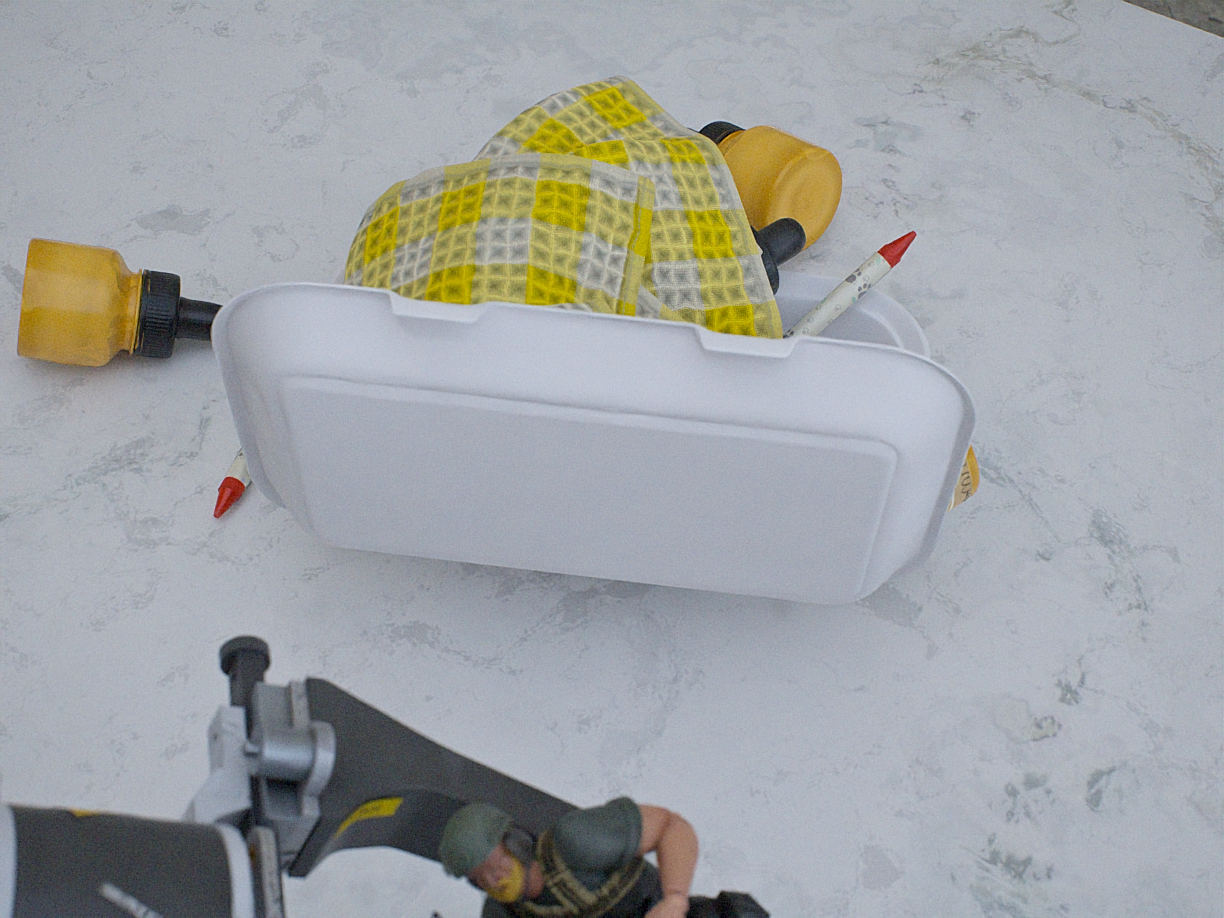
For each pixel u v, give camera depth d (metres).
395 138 0.901
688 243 0.723
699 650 0.718
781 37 0.962
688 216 0.724
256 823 0.436
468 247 0.687
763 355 0.546
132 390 0.792
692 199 0.727
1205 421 0.803
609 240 0.697
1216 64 0.961
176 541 0.742
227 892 0.390
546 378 0.565
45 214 0.859
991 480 0.778
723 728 0.696
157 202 0.866
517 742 0.689
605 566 0.648
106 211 0.861
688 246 0.722
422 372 0.567
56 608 0.720
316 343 0.568
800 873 0.660
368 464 0.609
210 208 0.865
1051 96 0.940
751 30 0.965
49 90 0.914
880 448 0.566
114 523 0.747
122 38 0.942
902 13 0.979
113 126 0.899
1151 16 0.985
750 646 0.720
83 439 0.774
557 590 0.734
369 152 0.894
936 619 0.732
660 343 0.561
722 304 0.727
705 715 0.700
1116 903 0.657
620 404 0.565
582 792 0.677
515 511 0.623
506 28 0.959
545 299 0.680
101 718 0.689
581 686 0.706
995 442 0.791
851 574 0.632
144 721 0.689
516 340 0.564
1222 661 0.724
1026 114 0.930
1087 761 0.693
